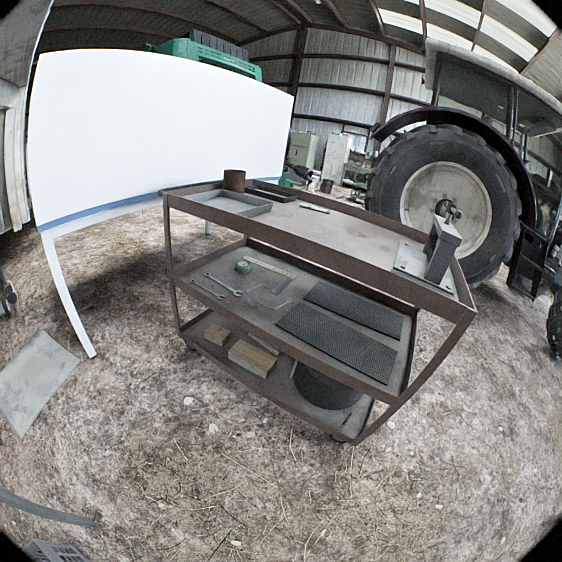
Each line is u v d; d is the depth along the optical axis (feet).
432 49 4.004
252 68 11.791
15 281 4.141
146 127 2.602
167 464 2.203
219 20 17.317
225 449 2.600
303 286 3.539
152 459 2.197
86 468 1.665
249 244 4.456
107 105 1.936
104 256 6.183
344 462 2.568
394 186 6.018
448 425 2.973
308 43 20.243
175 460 2.287
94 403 2.589
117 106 2.061
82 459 1.748
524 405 2.912
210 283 3.261
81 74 1.359
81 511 1.047
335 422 2.771
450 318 1.353
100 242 6.899
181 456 2.362
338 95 22.300
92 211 2.513
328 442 2.858
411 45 14.084
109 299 4.675
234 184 3.054
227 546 1.359
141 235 7.739
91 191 2.366
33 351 2.780
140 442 2.354
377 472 2.389
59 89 1.243
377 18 11.740
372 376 2.199
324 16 15.904
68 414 2.223
